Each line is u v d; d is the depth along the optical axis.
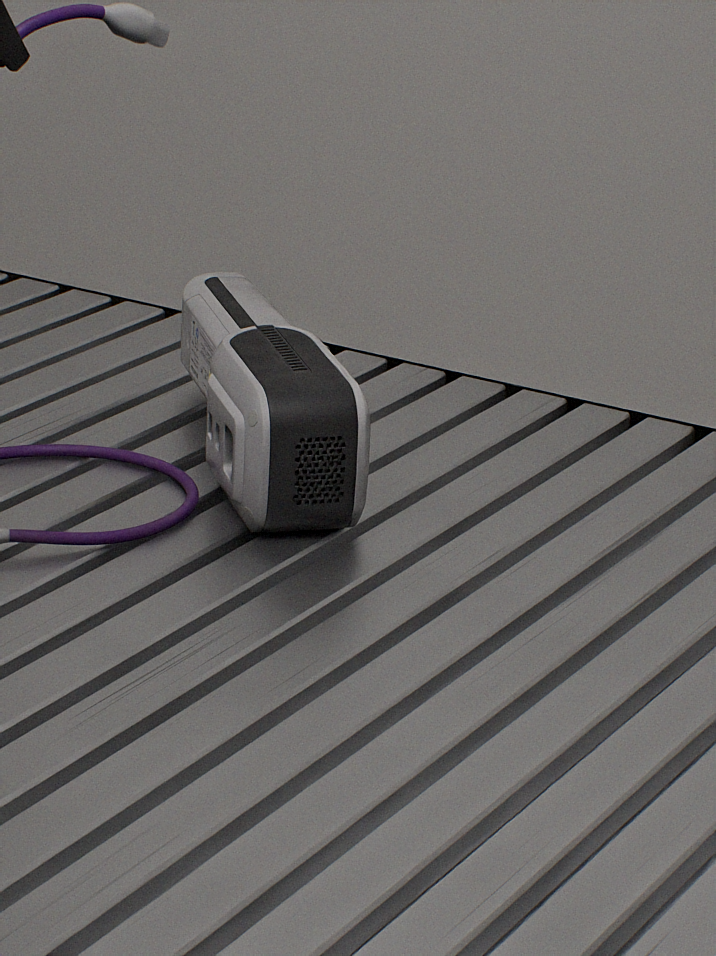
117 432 1.263
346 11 1.354
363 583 1.113
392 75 1.351
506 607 1.091
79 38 1.437
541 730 0.984
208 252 1.433
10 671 1.021
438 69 1.337
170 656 1.027
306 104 1.380
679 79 1.277
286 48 1.377
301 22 1.368
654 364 1.322
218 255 1.430
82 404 1.298
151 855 0.879
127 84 1.430
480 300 1.360
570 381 1.347
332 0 1.356
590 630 1.074
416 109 1.349
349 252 1.390
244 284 1.307
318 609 1.082
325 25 1.362
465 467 1.259
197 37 1.401
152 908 0.846
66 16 1.074
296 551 1.135
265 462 1.127
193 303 1.288
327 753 0.960
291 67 1.378
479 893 0.867
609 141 1.303
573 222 1.323
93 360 1.364
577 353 1.341
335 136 1.376
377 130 1.363
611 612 1.092
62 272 1.483
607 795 0.938
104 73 1.435
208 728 0.970
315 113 1.378
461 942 0.838
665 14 1.272
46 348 1.378
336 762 0.968
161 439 1.258
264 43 1.382
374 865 0.881
